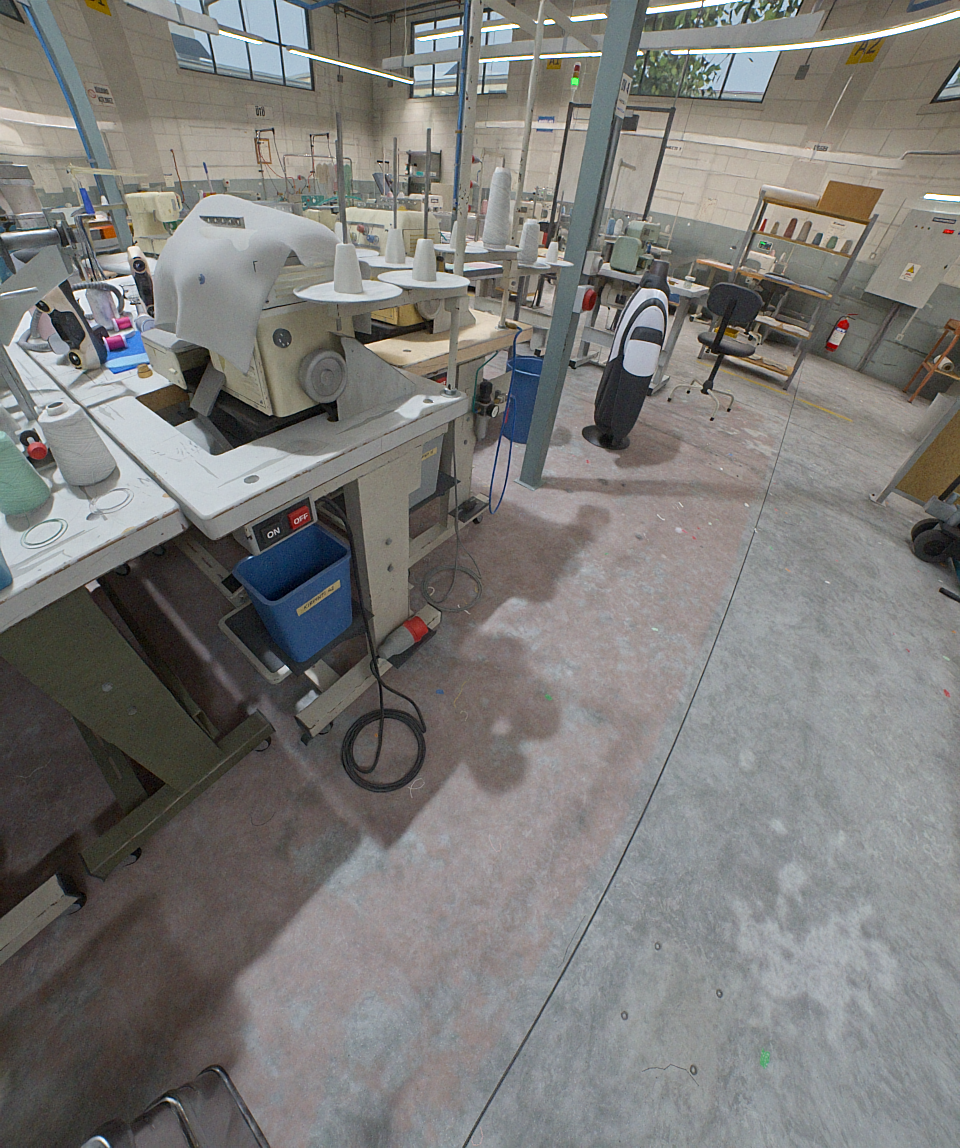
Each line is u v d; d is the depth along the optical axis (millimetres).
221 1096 566
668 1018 711
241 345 532
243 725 970
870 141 3567
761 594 1600
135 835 777
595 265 1305
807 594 1622
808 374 4177
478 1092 628
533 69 744
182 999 681
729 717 1208
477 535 1716
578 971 770
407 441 727
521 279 1990
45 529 460
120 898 783
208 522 500
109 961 703
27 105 3812
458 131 2567
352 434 659
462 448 1344
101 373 808
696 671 1321
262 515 561
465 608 1432
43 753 970
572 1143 584
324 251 535
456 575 1548
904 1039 683
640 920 839
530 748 1112
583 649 1355
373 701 1176
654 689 1265
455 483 1327
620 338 1935
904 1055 668
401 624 1107
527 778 1055
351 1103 605
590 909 853
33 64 3722
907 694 1294
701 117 4301
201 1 4386
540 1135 590
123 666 594
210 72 4825
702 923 833
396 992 731
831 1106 621
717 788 1055
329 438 646
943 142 3314
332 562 847
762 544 1837
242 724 971
